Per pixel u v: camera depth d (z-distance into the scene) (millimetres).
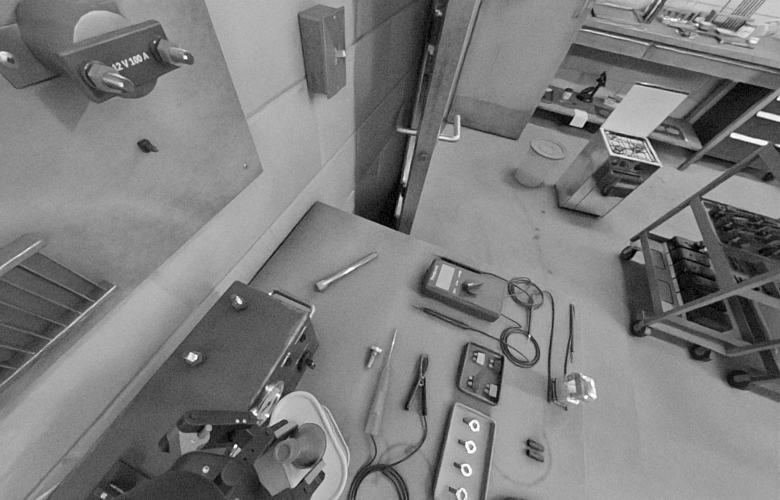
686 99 2595
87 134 210
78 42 153
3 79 165
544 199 2113
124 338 330
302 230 611
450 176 2178
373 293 536
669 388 1366
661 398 1335
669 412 1301
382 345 480
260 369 305
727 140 2344
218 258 428
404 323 506
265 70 377
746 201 2315
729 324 1276
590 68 2695
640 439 1225
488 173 2241
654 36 1931
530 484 386
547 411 441
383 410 423
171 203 296
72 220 221
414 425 415
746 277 1165
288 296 428
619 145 1704
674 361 1449
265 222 509
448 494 370
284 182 518
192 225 332
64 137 199
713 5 2139
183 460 154
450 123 2639
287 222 584
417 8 828
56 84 186
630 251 1763
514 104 2324
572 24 1838
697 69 1989
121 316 316
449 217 1917
